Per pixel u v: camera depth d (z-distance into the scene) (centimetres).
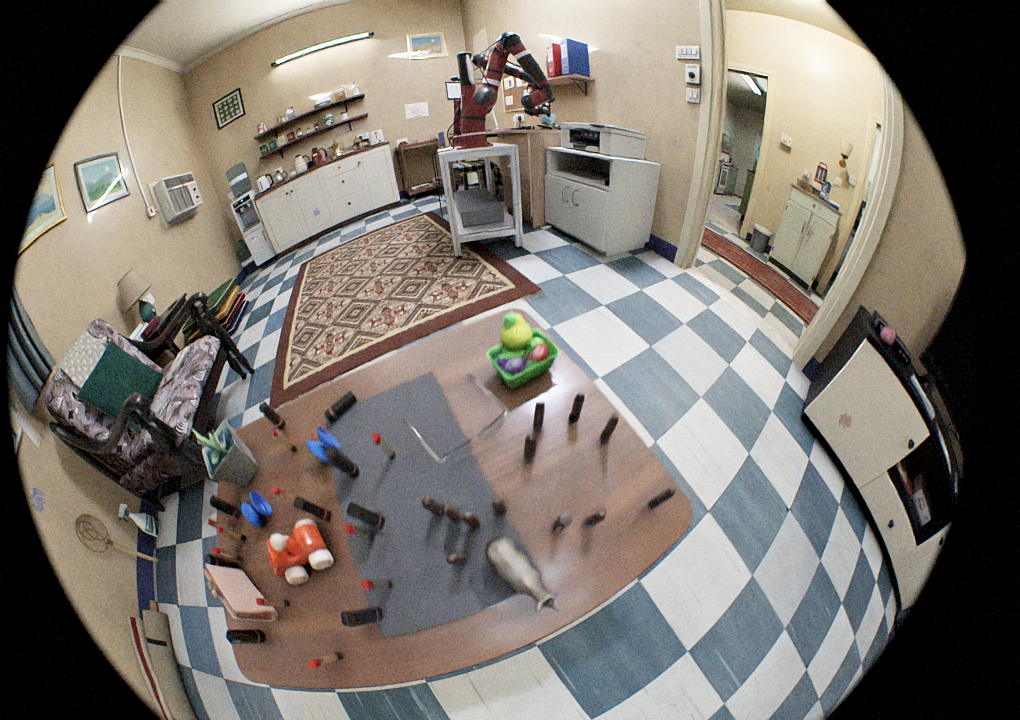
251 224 195.1
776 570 30.0
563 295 122.7
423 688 28.6
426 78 199.4
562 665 32.4
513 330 45.6
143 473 32.4
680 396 80.1
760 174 134.2
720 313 108.2
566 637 38.0
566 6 67.9
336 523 33.5
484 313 117.4
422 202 274.3
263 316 148.4
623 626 37.0
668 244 140.6
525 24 103.9
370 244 197.3
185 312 64.9
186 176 89.7
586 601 24.2
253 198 177.6
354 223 262.7
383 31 126.5
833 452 41.6
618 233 137.0
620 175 109.1
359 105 192.3
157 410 45.2
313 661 12.9
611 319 109.3
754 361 84.6
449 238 180.2
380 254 177.8
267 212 195.4
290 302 152.3
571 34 87.7
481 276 138.8
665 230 137.8
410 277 146.6
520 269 141.3
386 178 247.6
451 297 128.1
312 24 78.0
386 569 28.6
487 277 137.5
